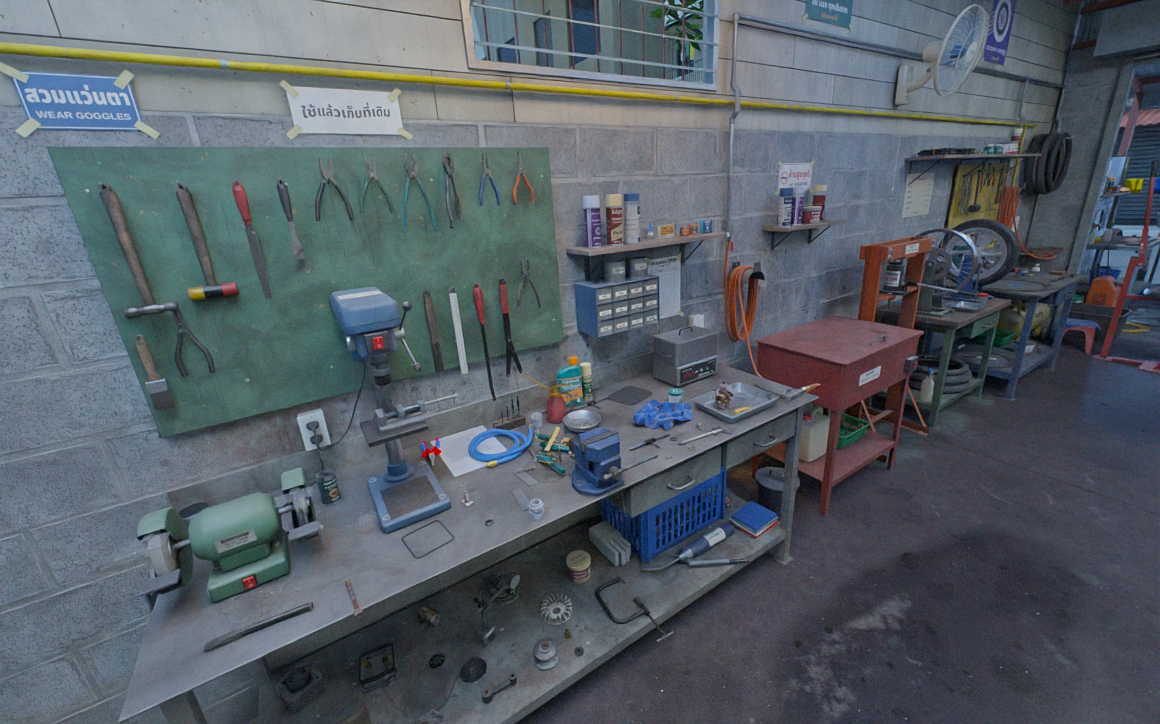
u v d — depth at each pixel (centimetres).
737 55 220.3
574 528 228.1
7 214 108.8
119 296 120.1
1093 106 437.8
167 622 105.6
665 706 164.4
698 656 181.2
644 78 194.5
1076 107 446.8
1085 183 452.8
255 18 125.3
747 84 228.2
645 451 163.5
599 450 136.1
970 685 165.4
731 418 177.3
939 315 316.5
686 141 214.1
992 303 342.7
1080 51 436.9
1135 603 192.5
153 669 94.7
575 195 189.4
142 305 122.9
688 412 188.4
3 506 119.9
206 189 124.4
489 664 163.8
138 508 135.3
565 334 202.5
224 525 108.9
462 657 166.9
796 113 252.5
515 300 181.9
